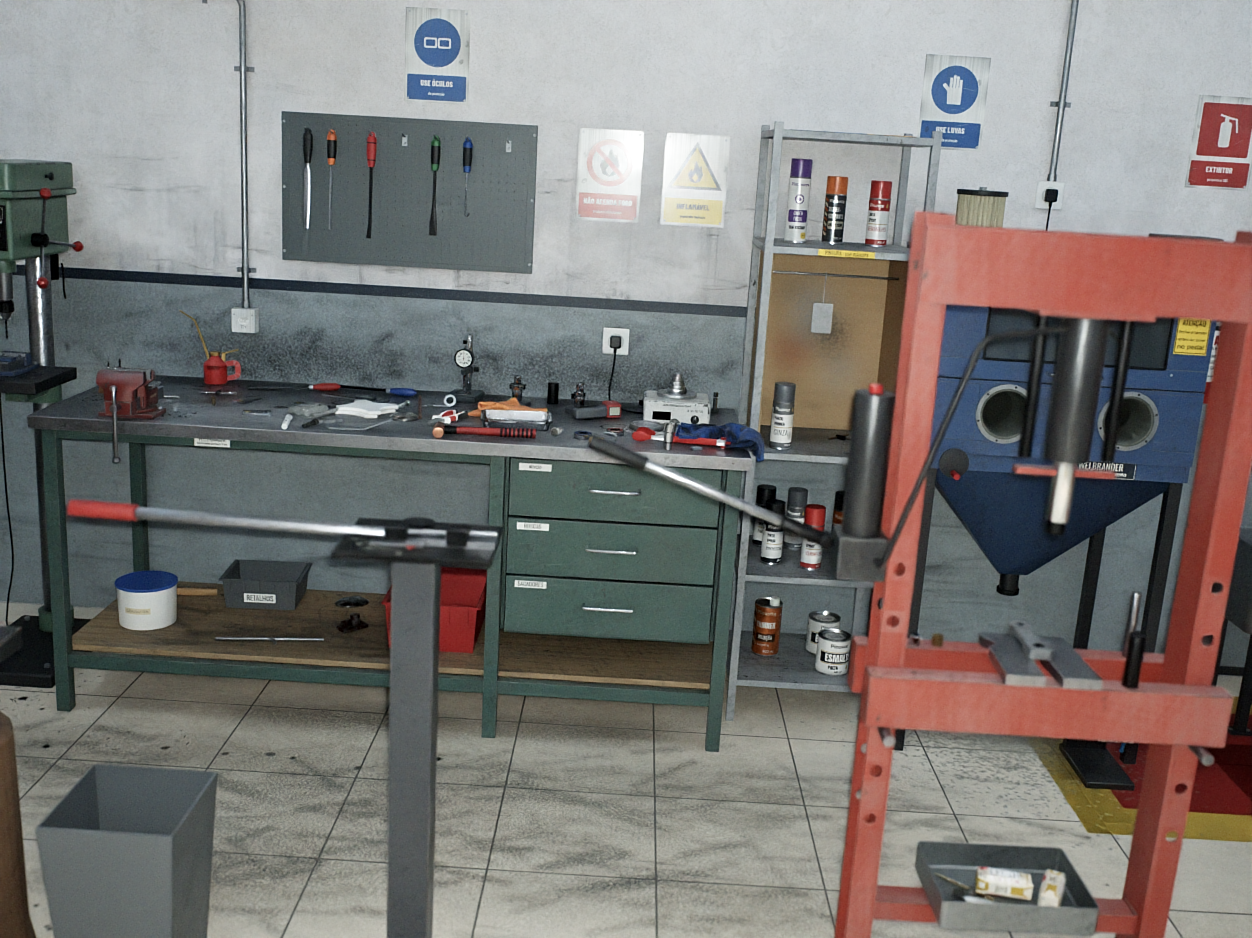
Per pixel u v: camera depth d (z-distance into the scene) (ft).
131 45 12.801
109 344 13.542
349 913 9.286
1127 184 12.927
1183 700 7.463
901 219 12.911
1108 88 12.707
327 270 13.306
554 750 12.009
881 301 13.088
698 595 11.778
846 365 13.255
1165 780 7.788
